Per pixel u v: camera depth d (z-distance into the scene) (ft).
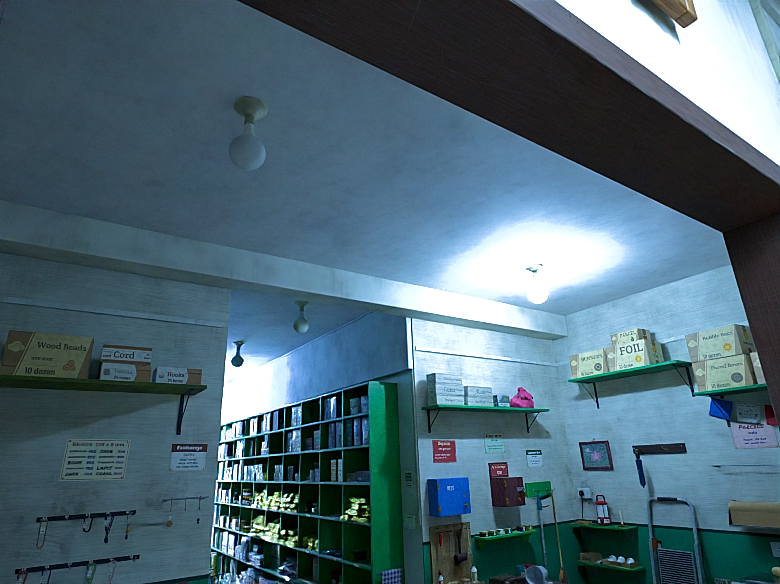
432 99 6.435
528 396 14.224
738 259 2.476
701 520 12.157
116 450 8.767
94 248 8.952
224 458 22.805
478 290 13.728
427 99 6.432
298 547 15.047
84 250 8.849
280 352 20.181
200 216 9.165
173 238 9.822
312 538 14.621
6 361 7.574
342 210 9.146
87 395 8.773
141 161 7.483
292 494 16.008
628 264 12.269
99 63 5.672
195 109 6.451
